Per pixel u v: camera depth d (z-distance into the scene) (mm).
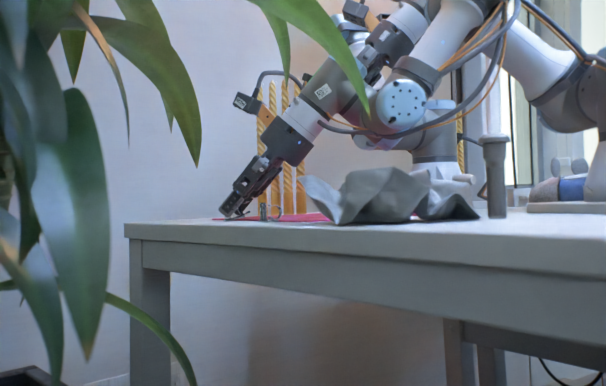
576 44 865
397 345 1819
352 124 907
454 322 1507
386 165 1823
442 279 506
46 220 437
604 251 399
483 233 468
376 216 650
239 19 1503
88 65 1261
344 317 1687
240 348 1466
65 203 456
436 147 1182
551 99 905
